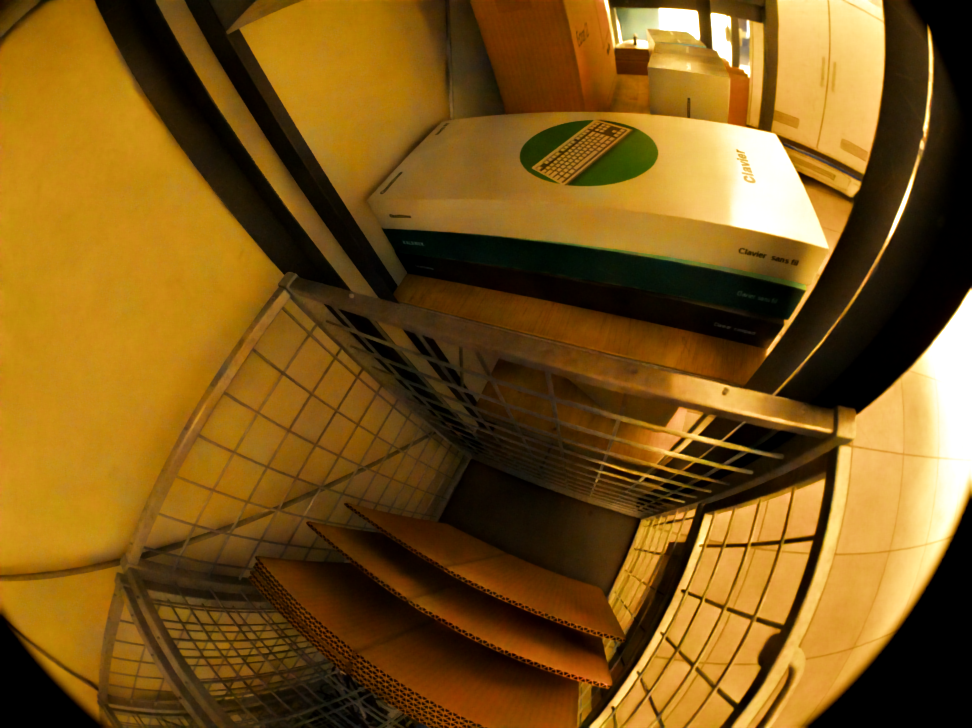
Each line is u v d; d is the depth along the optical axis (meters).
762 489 0.148
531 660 0.185
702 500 0.259
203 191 0.244
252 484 0.334
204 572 0.238
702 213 0.212
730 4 0.447
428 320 0.217
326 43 0.299
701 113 0.344
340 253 0.403
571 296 0.350
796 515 0.408
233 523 0.294
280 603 0.232
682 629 0.382
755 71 0.793
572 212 0.267
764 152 0.228
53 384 0.136
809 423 0.096
